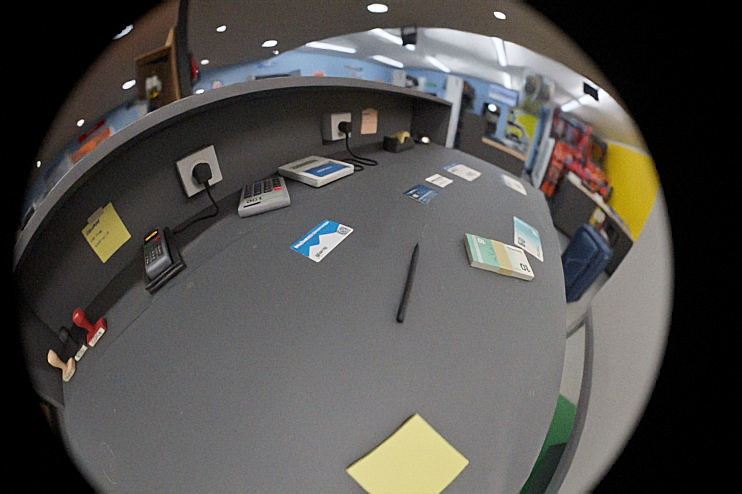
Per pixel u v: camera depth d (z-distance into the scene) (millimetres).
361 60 4280
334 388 171
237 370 177
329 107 482
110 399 112
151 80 455
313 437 139
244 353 190
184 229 343
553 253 296
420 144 756
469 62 2274
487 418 135
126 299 226
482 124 1379
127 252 276
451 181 474
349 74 4355
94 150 67
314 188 422
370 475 109
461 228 330
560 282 242
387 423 147
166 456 96
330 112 497
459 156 690
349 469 113
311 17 996
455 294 237
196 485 84
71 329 154
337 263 273
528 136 3941
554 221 1946
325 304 231
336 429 145
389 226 327
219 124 308
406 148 645
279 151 468
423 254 284
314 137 519
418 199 391
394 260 276
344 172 448
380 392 167
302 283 251
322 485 108
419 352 191
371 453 122
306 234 313
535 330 191
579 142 1923
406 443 126
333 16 1009
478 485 88
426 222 337
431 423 143
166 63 490
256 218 351
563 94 1058
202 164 290
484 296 233
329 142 570
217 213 365
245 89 174
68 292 147
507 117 3918
